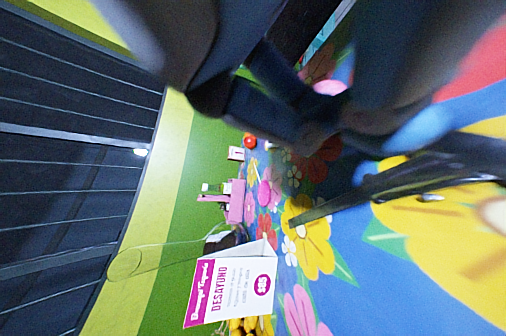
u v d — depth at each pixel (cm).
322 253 18.3
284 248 25.8
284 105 6.2
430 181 10.7
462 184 9.8
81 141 62.7
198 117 79.0
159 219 63.0
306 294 20.1
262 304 26.7
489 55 10.5
